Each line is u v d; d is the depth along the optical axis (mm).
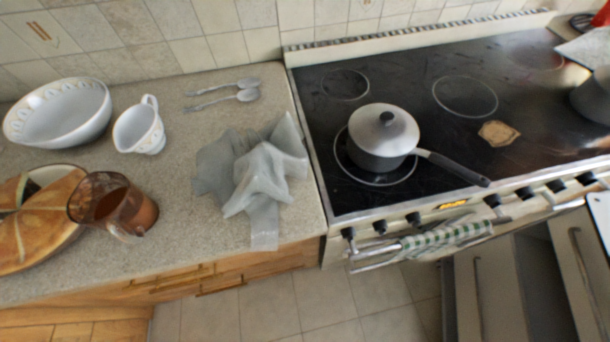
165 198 536
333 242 658
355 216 508
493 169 554
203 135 631
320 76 744
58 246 440
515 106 658
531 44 806
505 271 775
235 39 708
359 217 506
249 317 1183
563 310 662
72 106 660
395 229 695
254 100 696
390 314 1176
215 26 666
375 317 1171
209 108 683
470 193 530
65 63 662
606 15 787
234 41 713
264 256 745
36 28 581
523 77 719
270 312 1193
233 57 754
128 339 956
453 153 581
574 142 589
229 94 712
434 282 1246
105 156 602
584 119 627
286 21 697
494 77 722
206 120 659
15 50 610
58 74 682
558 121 626
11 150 619
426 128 624
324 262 943
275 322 1170
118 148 509
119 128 554
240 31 692
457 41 825
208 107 685
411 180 544
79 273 457
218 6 627
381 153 484
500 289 780
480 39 828
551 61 756
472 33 819
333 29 749
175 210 520
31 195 507
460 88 701
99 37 627
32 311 643
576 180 640
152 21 623
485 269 871
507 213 911
